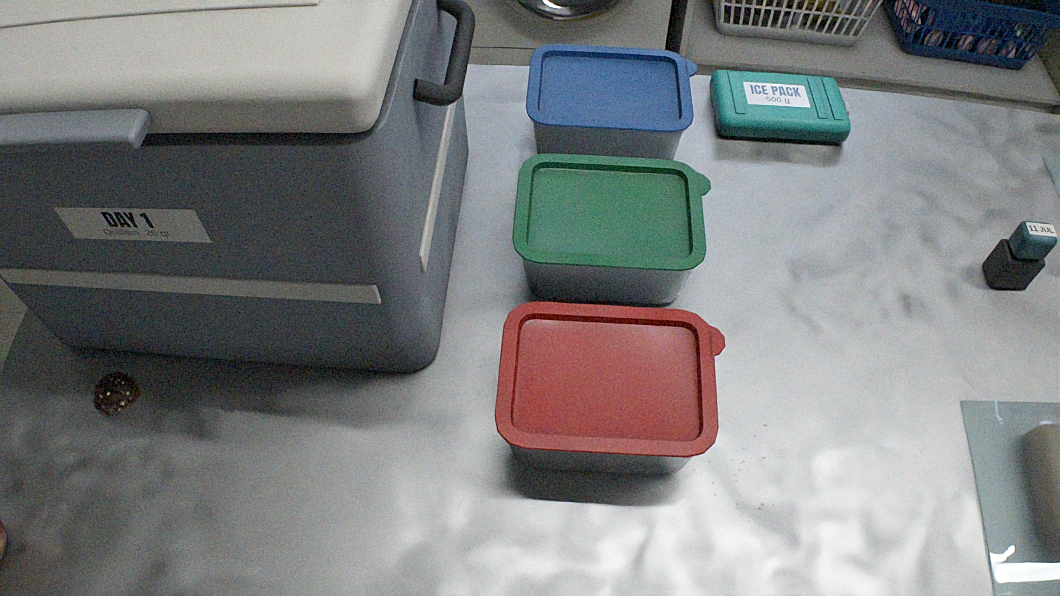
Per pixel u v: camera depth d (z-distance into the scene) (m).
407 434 0.686
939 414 0.678
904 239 0.795
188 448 0.680
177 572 0.615
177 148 0.468
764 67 2.135
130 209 0.527
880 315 0.741
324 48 0.435
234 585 0.610
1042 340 0.718
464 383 0.713
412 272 0.600
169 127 0.452
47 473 0.665
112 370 0.728
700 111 0.907
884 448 0.662
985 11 1.943
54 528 0.635
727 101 0.869
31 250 0.586
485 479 0.661
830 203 0.824
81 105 0.438
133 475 0.665
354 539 0.632
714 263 0.782
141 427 0.692
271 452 0.678
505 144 0.882
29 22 0.473
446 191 0.724
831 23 2.236
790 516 0.632
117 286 0.619
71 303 0.659
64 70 0.441
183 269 0.592
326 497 0.654
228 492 0.656
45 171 0.495
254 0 0.464
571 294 0.765
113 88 0.432
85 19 0.471
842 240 0.795
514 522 0.639
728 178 0.846
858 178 0.845
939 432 0.668
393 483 0.660
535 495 0.652
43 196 0.520
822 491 0.643
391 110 0.480
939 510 0.626
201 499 0.653
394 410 0.699
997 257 0.739
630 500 0.646
